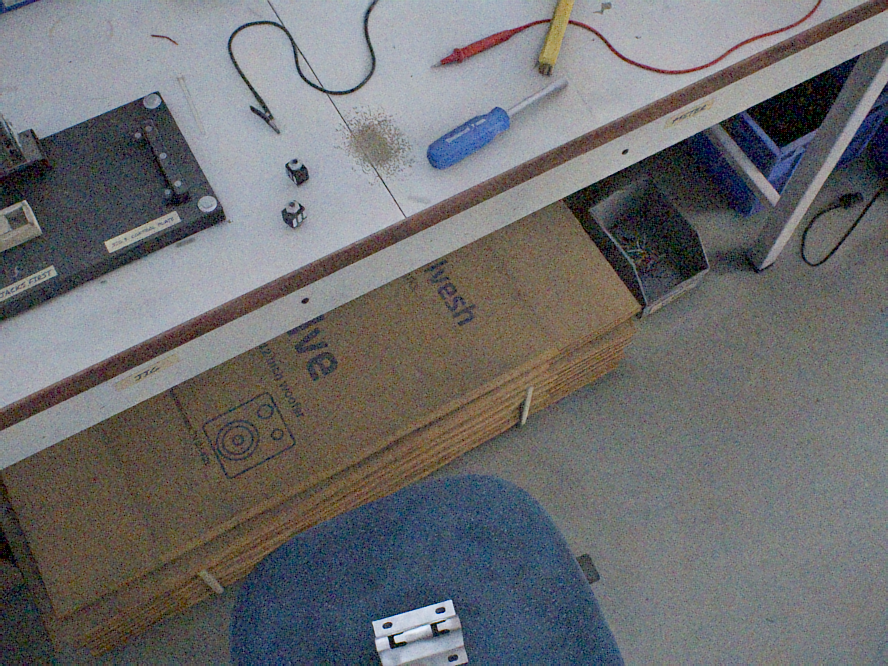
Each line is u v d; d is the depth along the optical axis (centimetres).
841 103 149.5
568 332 163.0
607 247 184.3
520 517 123.7
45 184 99.1
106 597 145.3
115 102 106.3
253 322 103.5
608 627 119.9
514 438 177.7
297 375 159.4
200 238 99.0
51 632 143.1
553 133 104.9
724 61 109.3
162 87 107.2
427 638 111.3
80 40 110.0
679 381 182.7
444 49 109.8
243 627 118.1
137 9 112.0
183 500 150.3
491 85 107.6
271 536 156.2
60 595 144.1
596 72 108.5
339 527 123.5
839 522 171.3
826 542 169.8
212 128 104.9
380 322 163.6
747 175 181.8
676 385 182.3
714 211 198.8
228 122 105.3
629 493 173.4
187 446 154.1
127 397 103.0
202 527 148.5
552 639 117.0
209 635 162.5
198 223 98.0
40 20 111.2
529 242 170.4
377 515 124.0
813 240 196.0
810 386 182.4
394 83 107.7
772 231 181.3
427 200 101.1
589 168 114.0
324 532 123.3
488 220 111.8
